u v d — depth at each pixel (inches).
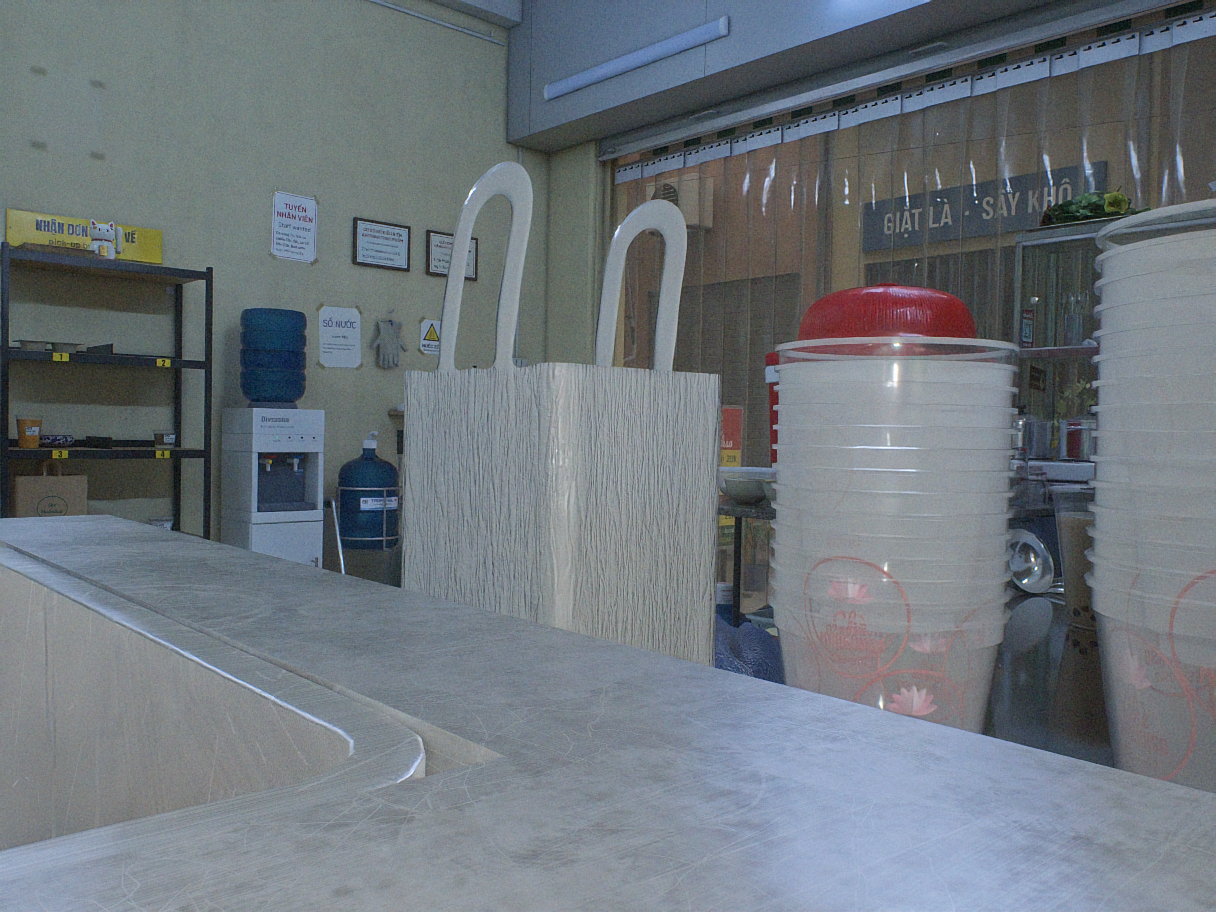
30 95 151.05
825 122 170.28
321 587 12.34
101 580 12.53
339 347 186.00
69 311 155.56
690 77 170.90
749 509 88.02
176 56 164.99
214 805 5.34
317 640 9.31
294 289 179.88
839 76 163.44
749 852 4.80
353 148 186.68
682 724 6.88
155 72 162.88
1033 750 6.46
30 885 4.32
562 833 4.98
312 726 6.98
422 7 195.49
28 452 139.76
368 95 188.38
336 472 186.50
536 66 202.29
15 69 149.62
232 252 172.21
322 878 4.44
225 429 168.28
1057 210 126.60
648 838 4.94
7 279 137.41
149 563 14.11
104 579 12.61
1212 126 273.85
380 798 5.40
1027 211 309.98
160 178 163.93
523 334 214.50
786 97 171.37
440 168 199.39
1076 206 126.49
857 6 146.25
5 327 137.44
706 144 190.66
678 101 181.55
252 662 8.54
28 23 150.57
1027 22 140.34
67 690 11.63
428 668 8.32
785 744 6.48
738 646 24.39
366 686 7.71
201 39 167.58
